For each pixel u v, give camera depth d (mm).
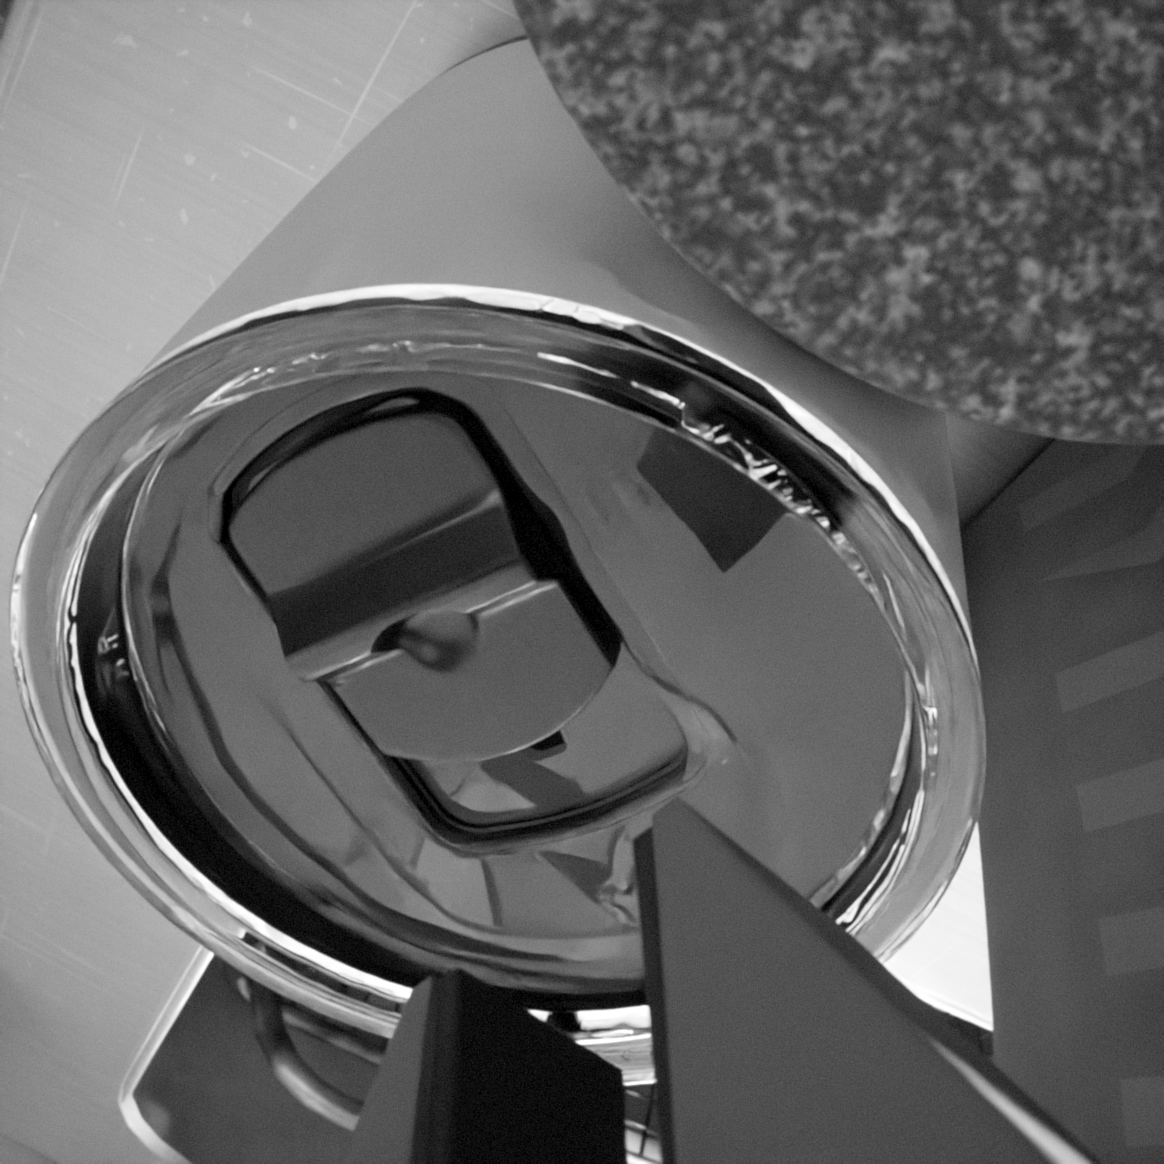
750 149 72
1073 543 179
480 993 75
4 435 233
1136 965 121
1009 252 73
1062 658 166
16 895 317
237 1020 444
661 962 61
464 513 102
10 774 289
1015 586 187
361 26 181
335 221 103
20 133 197
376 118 189
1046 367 77
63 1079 373
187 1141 404
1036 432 80
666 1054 56
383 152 121
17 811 296
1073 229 71
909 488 93
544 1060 75
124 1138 390
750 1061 50
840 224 74
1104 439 79
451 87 139
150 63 188
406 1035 73
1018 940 141
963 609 96
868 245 74
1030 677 170
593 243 93
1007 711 171
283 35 183
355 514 104
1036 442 203
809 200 73
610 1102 76
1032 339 76
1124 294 73
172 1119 405
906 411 104
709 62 70
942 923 269
